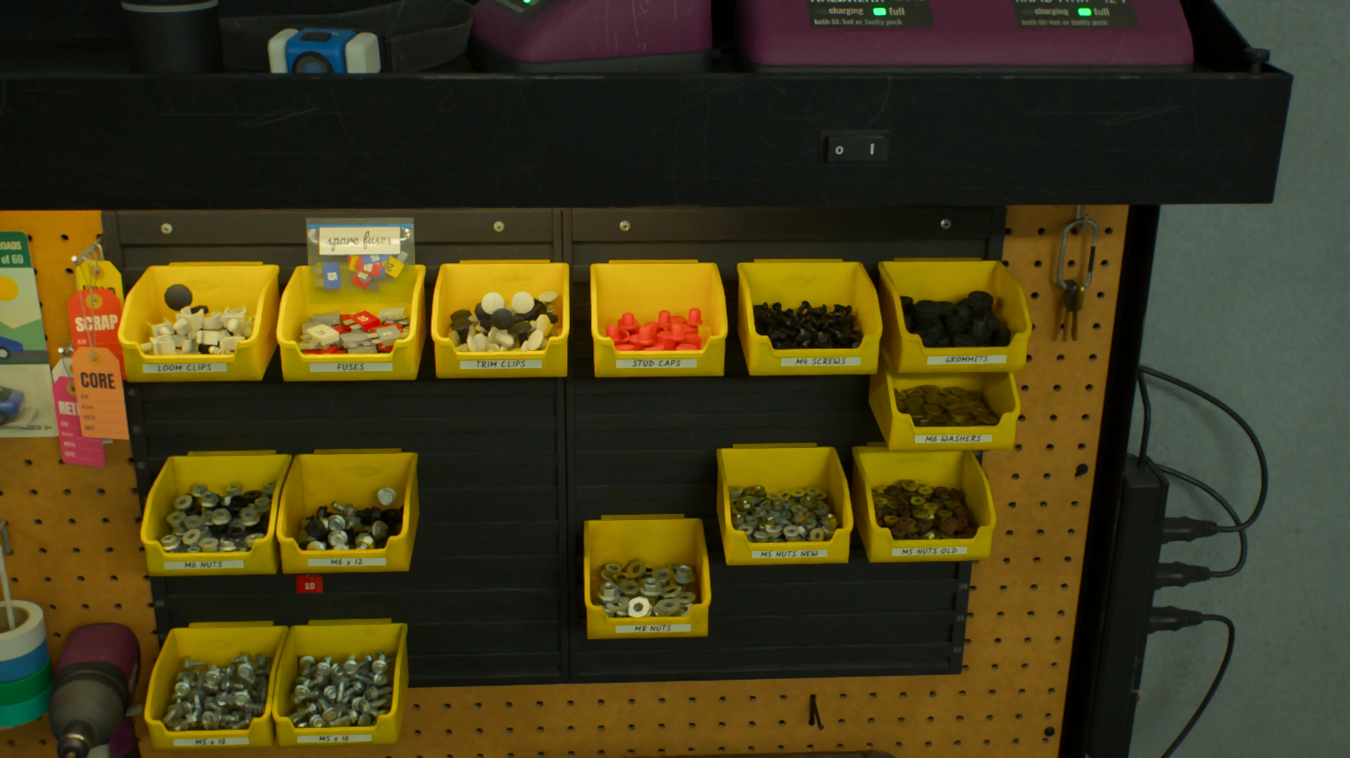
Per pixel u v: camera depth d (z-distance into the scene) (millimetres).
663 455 1200
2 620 1211
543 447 1199
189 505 1155
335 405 1175
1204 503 1318
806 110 914
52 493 1191
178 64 912
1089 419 1223
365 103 896
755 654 1275
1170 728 1407
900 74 915
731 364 1182
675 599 1168
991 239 1148
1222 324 1255
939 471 1215
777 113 914
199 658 1238
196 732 1154
